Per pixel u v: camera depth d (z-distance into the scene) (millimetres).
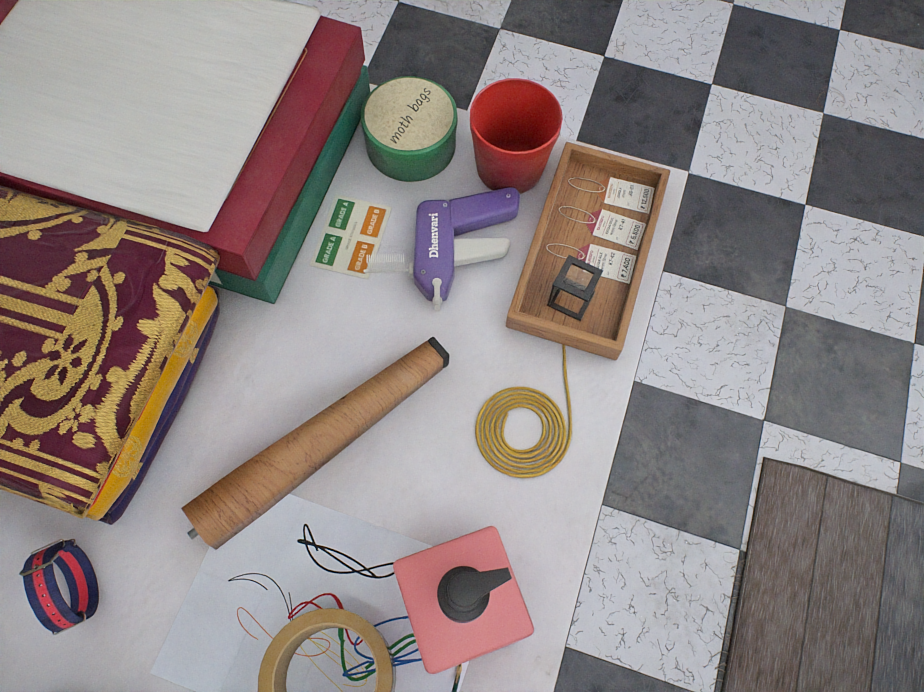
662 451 1449
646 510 1408
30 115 683
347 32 734
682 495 1419
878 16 1858
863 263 1607
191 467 694
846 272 1598
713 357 1523
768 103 1757
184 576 659
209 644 639
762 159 1700
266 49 710
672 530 1395
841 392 1500
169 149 671
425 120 779
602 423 716
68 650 636
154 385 609
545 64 1789
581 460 702
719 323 1550
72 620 590
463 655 521
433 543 672
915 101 1765
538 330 730
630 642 1323
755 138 1721
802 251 1615
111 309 607
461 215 770
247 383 725
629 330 752
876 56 1812
